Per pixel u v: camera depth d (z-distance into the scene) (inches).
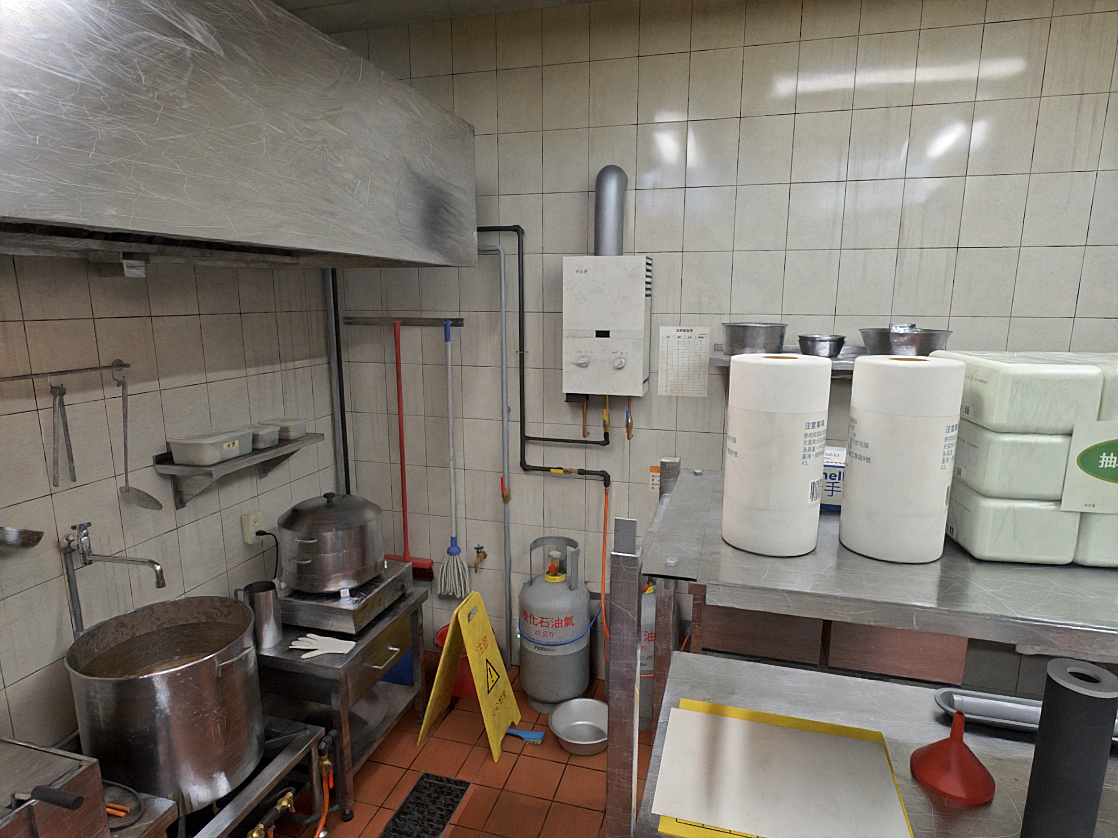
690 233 103.97
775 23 95.17
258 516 104.54
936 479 27.70
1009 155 90.48
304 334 115.70
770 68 96.45
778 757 35.90
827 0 92.86
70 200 38.39
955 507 30.46
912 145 93.40
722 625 91.91
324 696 89.28
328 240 61.96
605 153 105.19
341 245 63.96
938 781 33.56
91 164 39.48
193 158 46.60
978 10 88.32
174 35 44.54
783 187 99.02
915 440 27.32
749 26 96.15
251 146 51.87
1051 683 27.37
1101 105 86.66
